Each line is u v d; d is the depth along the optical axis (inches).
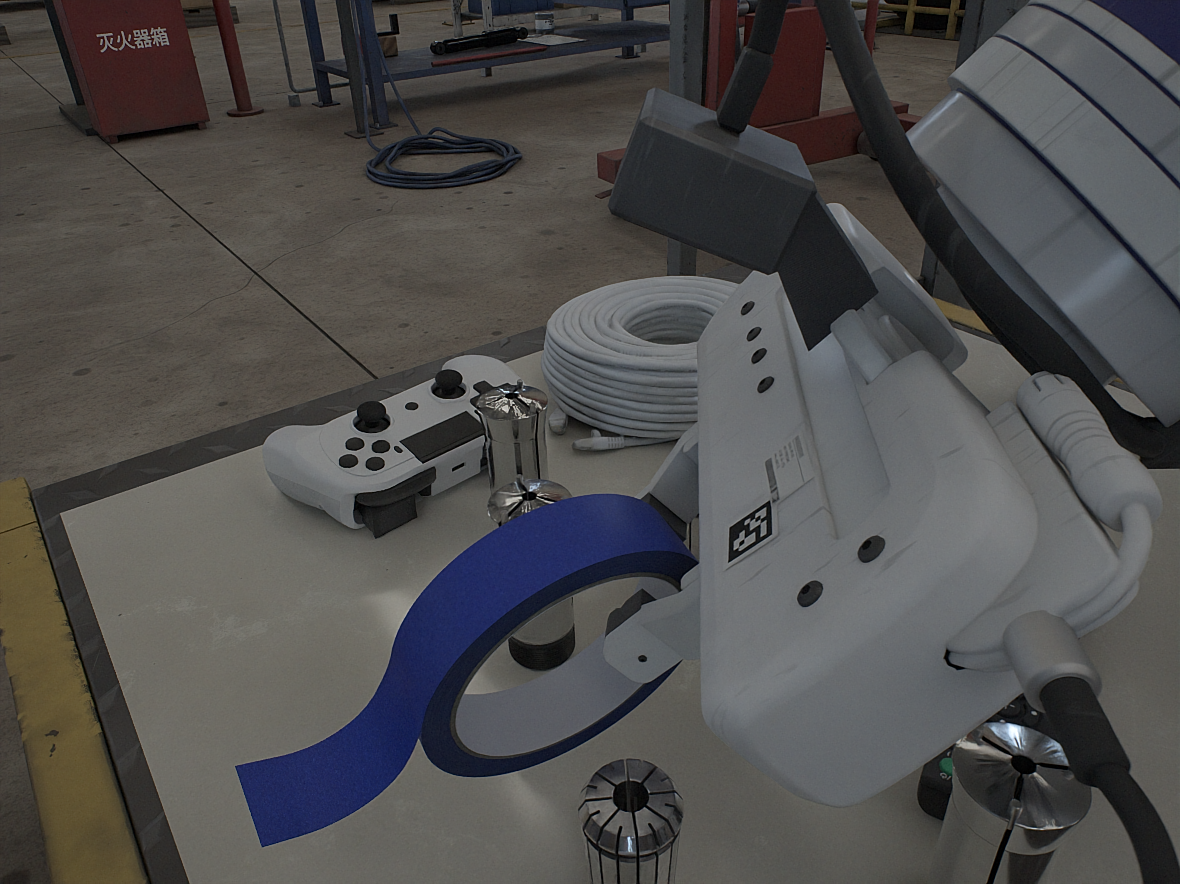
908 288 10.17
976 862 10.24
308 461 19.10
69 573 18.96
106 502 21.14
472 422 20.58
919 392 7.50
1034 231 6.98
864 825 13.21
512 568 9.20
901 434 7.28
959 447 6.61
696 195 7.78
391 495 18.98
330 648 16.74
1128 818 4.57
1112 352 7.04
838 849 12.90
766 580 7.43
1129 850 12.73
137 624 17.50
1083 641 16.20
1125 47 6.61
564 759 14.41
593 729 11.71
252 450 22.91
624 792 11.73
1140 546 5.60
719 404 10.78
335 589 18.17
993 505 6.06
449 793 13.94
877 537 6.56
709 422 10.65
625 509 10.07
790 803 13.57
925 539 6.21
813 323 8.64
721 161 7.61
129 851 13.31
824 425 8.63
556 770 14.24
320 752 10.30
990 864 10.11
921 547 6.19
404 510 19.74
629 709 11.89
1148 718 14.69
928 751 6.59
